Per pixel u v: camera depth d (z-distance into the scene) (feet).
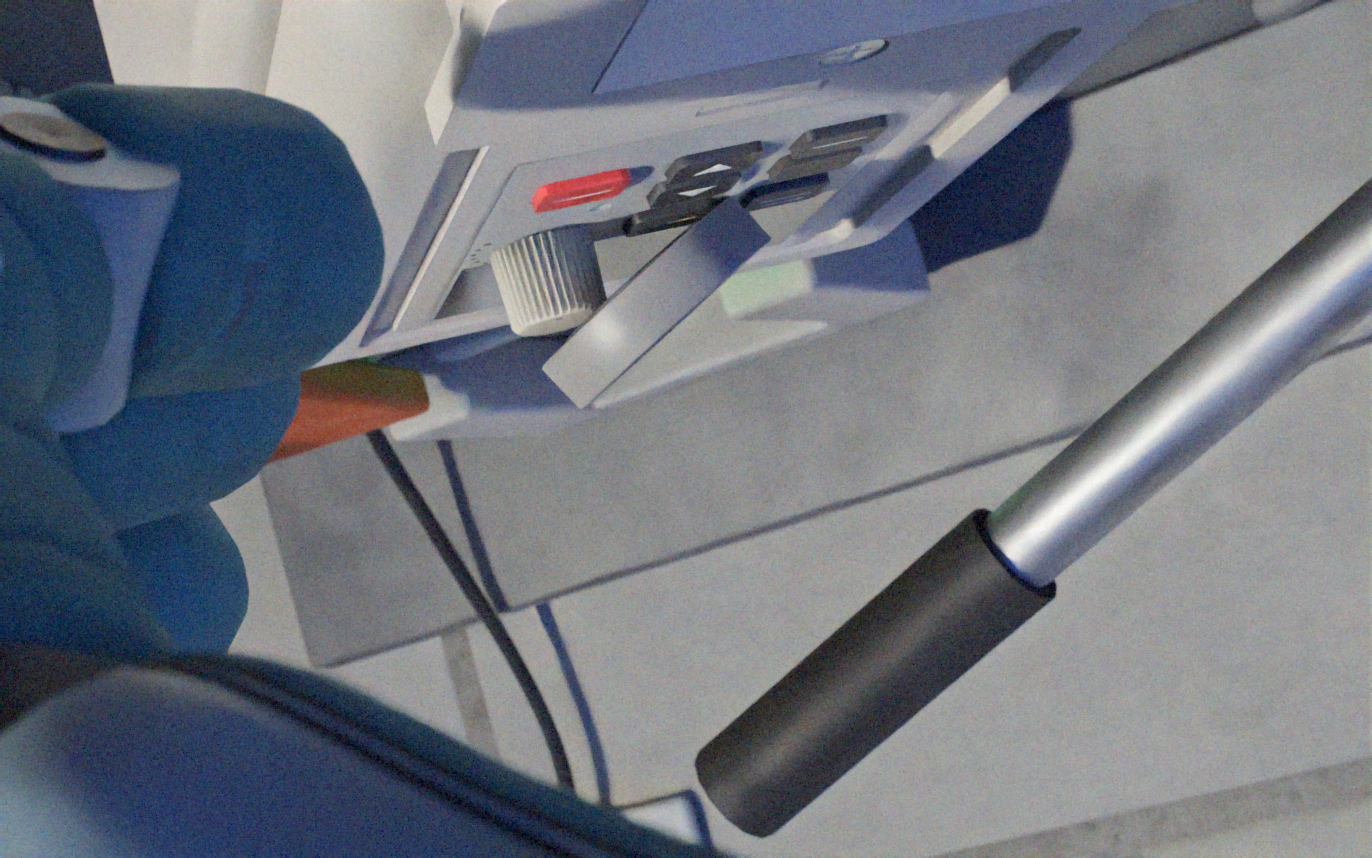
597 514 2.644
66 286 0.399
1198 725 2.393
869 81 0.813
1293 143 2.266
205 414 0.544
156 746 0.222
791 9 0.644
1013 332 2.405
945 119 0.921
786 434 2.530
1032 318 2.395
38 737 0.225
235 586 0.615
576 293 0.902
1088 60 0.860
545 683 2.766
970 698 2.511
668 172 0.861
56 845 0.214
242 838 0.214
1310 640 2.337
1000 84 0.884
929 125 0.905
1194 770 2.396
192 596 0.602
